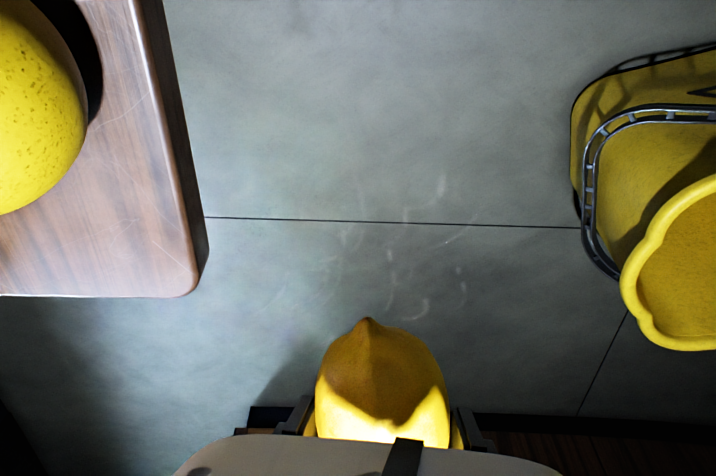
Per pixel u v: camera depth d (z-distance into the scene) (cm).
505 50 95.2
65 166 20.1
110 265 29.0
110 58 22.0
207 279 130.4
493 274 128.6
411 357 18.7
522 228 119.8
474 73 97.8
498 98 100.8
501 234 120.9
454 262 126.3
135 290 30.2
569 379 153.1
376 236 121.6
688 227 98.0
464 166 109.9
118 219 27.1
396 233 121.0
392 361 18.4
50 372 152.8
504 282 130.2
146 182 25.7
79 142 20.5
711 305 84.7
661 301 86.9
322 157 108.8
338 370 18.7
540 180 111.9
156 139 24.2
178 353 147.8
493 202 115.5
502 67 97.1
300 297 134.1
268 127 104.8
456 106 101.8
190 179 27.6
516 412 163.4
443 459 12.8
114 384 156.3
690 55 96.0
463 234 121.0
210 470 12.1
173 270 29.2
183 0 90.6
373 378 18.0
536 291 131.9
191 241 28.3
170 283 29.8
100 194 26.1
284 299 134.6
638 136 79.0
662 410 161.0
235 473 11.8
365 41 94.4
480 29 93.0
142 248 28.2
